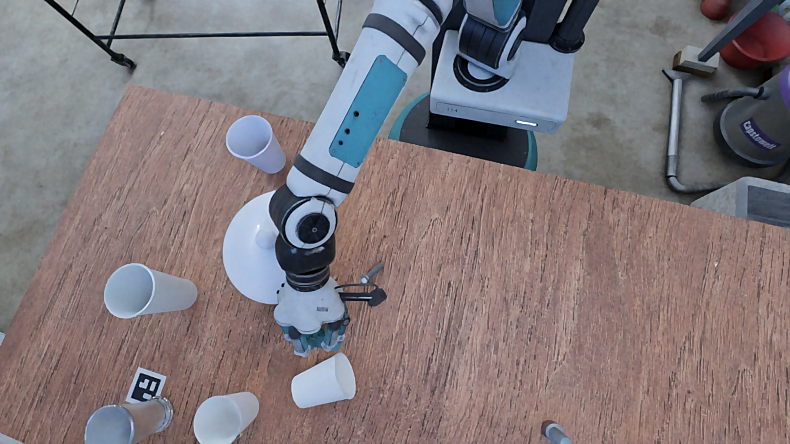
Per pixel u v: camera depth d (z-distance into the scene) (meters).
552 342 0.624
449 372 0.623
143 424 0.560
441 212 0.695
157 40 1.864
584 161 1.542
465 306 0.649
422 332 0.642
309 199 0.393
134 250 0.718
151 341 0.670
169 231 0.723
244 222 0.598
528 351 0.623
